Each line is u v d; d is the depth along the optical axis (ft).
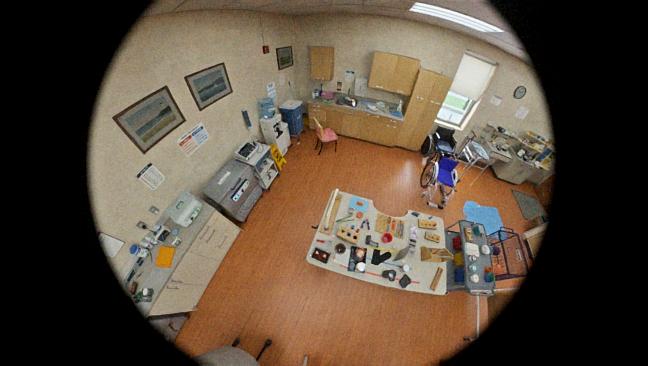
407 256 3.935
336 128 11.795
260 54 6.782
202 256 4.280
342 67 9.755
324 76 9.775
